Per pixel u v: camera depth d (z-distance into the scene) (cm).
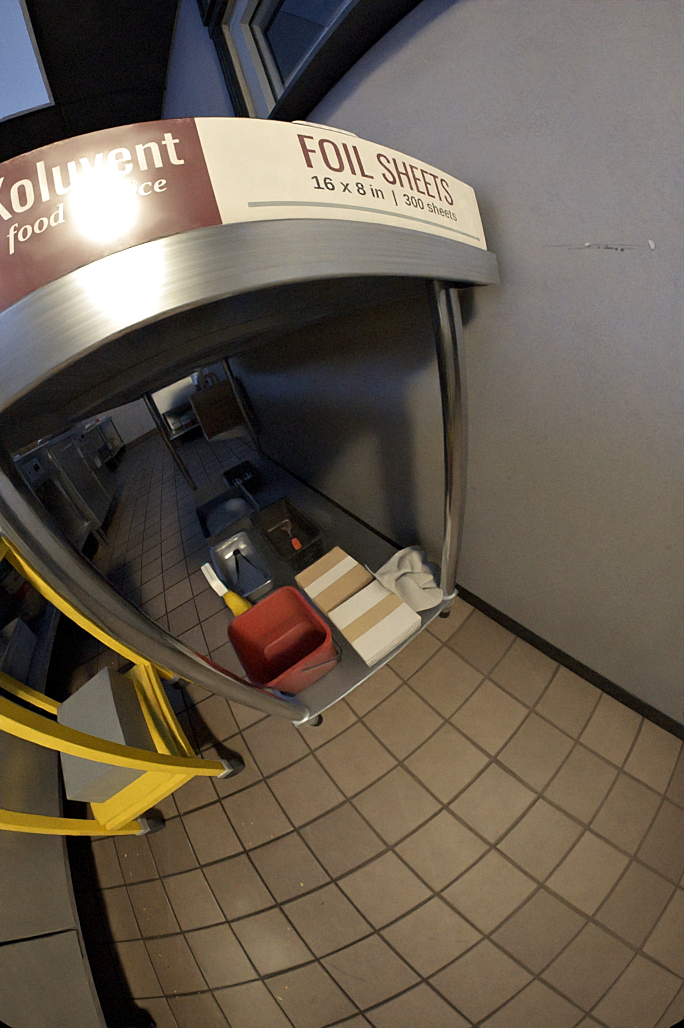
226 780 37.8
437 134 13.5
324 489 124.4
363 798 32.8
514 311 25.8
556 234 14.9
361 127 17.4
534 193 13.0
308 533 95.0
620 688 28.5
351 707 53.9
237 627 52.6
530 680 45.4
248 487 133.1
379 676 59.7
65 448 125.7
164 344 29.5
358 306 44.2
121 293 7.4
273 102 19.5
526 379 30.2
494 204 17.4
